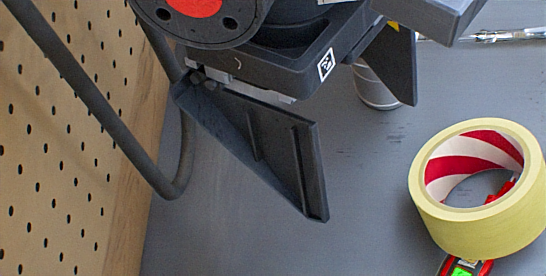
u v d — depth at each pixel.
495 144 0.807
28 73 0.602
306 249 0.841
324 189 0.531
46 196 0.628
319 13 0.498
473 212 0.748
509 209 0.740
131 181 0.836
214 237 0.861
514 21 0.895
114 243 0.801
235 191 0.876
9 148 0.580
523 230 0.759
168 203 0.883
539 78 0.867
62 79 0.649
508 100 0.864
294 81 0.479
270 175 0.542
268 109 0.508
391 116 0.878
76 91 0.557
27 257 0.603
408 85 0.587
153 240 0.870
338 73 0.906
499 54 0.884
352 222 0.844
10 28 0.580
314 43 0.485
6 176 0.577
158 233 0.872
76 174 0.672
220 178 0.883
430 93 0.881
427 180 0.799
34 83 0.610
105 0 0.719
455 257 0.792
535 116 0.853
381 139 0.871
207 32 0.416
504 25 0.895
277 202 0.864
